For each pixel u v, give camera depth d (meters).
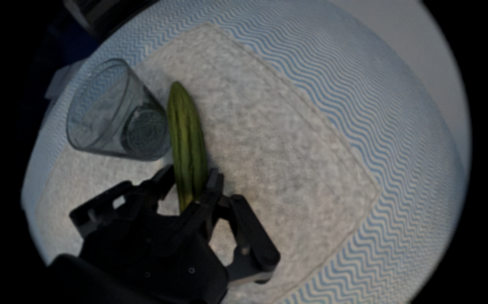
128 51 0.218
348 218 0.149
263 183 0.160
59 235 0.128
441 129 0.183
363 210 0.150
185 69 0.195
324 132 0.173
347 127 0.180
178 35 0.215
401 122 0.183
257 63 0.196
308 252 0.141
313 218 0.151
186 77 0.192
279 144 0.170
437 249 0.112
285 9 0.242
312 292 0.129
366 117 0.184
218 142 0.171
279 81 0.189
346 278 0.131
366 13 0.219
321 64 0.204
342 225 0.147
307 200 0.156
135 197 0.079
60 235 0.128
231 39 0.209
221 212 0.102
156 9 0.255
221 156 0.167
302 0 0.258
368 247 0.140
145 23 0.240
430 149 0.171
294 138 0.172
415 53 0.181
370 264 0.132
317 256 0.139
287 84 0.188
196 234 0.070
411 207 0.148
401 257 0.127
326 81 0.196
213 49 0.204
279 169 0.164
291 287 0.130
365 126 0.180
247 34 0.217
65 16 2.086
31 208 0.133
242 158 0.167
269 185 0.160
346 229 0.145
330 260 0.137
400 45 0.206
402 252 0.130
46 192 0.146
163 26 0.231
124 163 0.165
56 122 0.188
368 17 0.223
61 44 1.804
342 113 0.184
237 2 0.247
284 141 0.171
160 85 0.190
